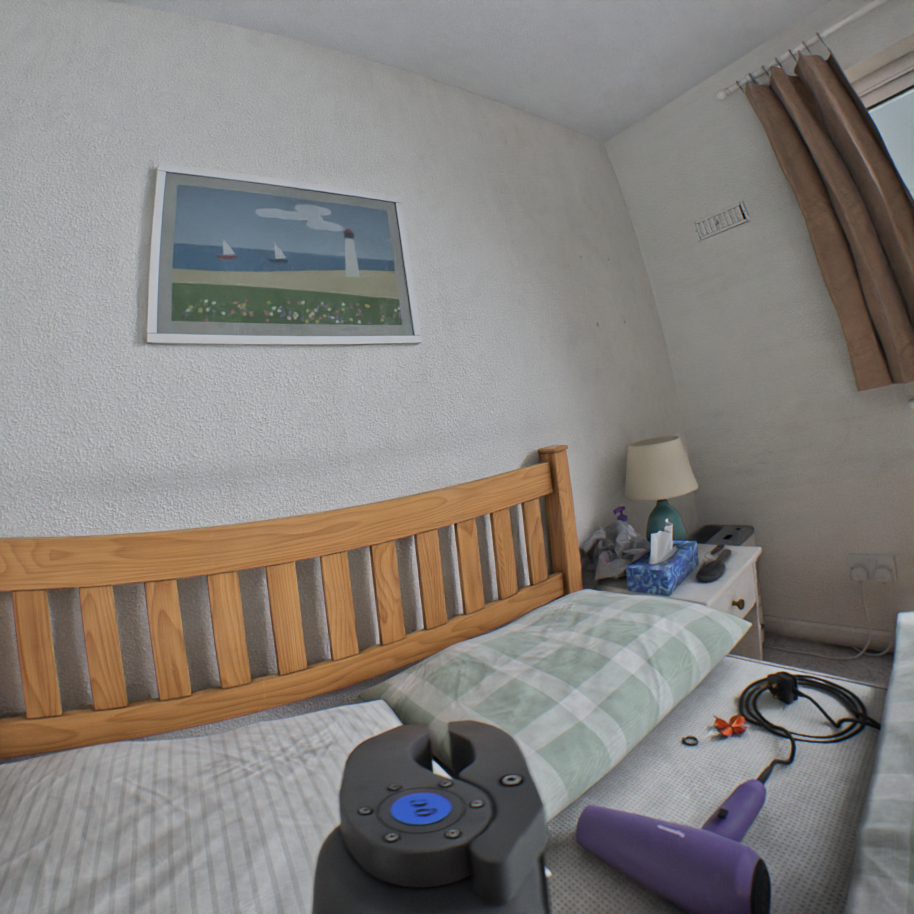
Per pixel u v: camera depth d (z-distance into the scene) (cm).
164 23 118.6
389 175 136.0
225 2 120.9
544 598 102.4
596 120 194.8
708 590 86.8
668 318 179.7
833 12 114.9
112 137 100.5
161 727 57.8
